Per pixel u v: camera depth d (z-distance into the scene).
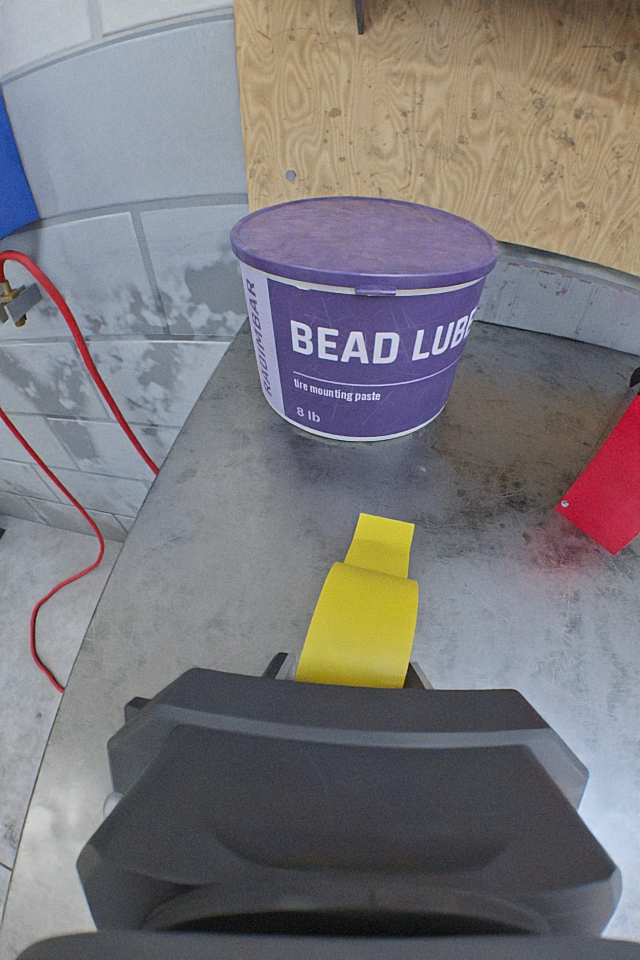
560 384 0.364
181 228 0.414
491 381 0.360
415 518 0.264
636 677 0.190
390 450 0.302
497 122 0.263
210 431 0.313
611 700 0.184
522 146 0.275
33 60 0.230
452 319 0.233
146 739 0.073
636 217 0.294
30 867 0.120
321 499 0.273
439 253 0.219
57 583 1.135
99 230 0.416
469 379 0.361
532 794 0.053
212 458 0.295
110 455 0.830
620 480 0.212
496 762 0.064
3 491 1.117
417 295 0.206
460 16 0.192
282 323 0.239
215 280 0.470
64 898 0.114
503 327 0.428
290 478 0.284
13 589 1.106
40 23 0.197
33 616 1.045
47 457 0.886
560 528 0.259
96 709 0.181
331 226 0.248
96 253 0.443
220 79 0.272
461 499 0.274
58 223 0.406
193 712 0.075
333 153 0.314
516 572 0.238
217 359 0.577
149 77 0.266
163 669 0.199
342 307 0.212
